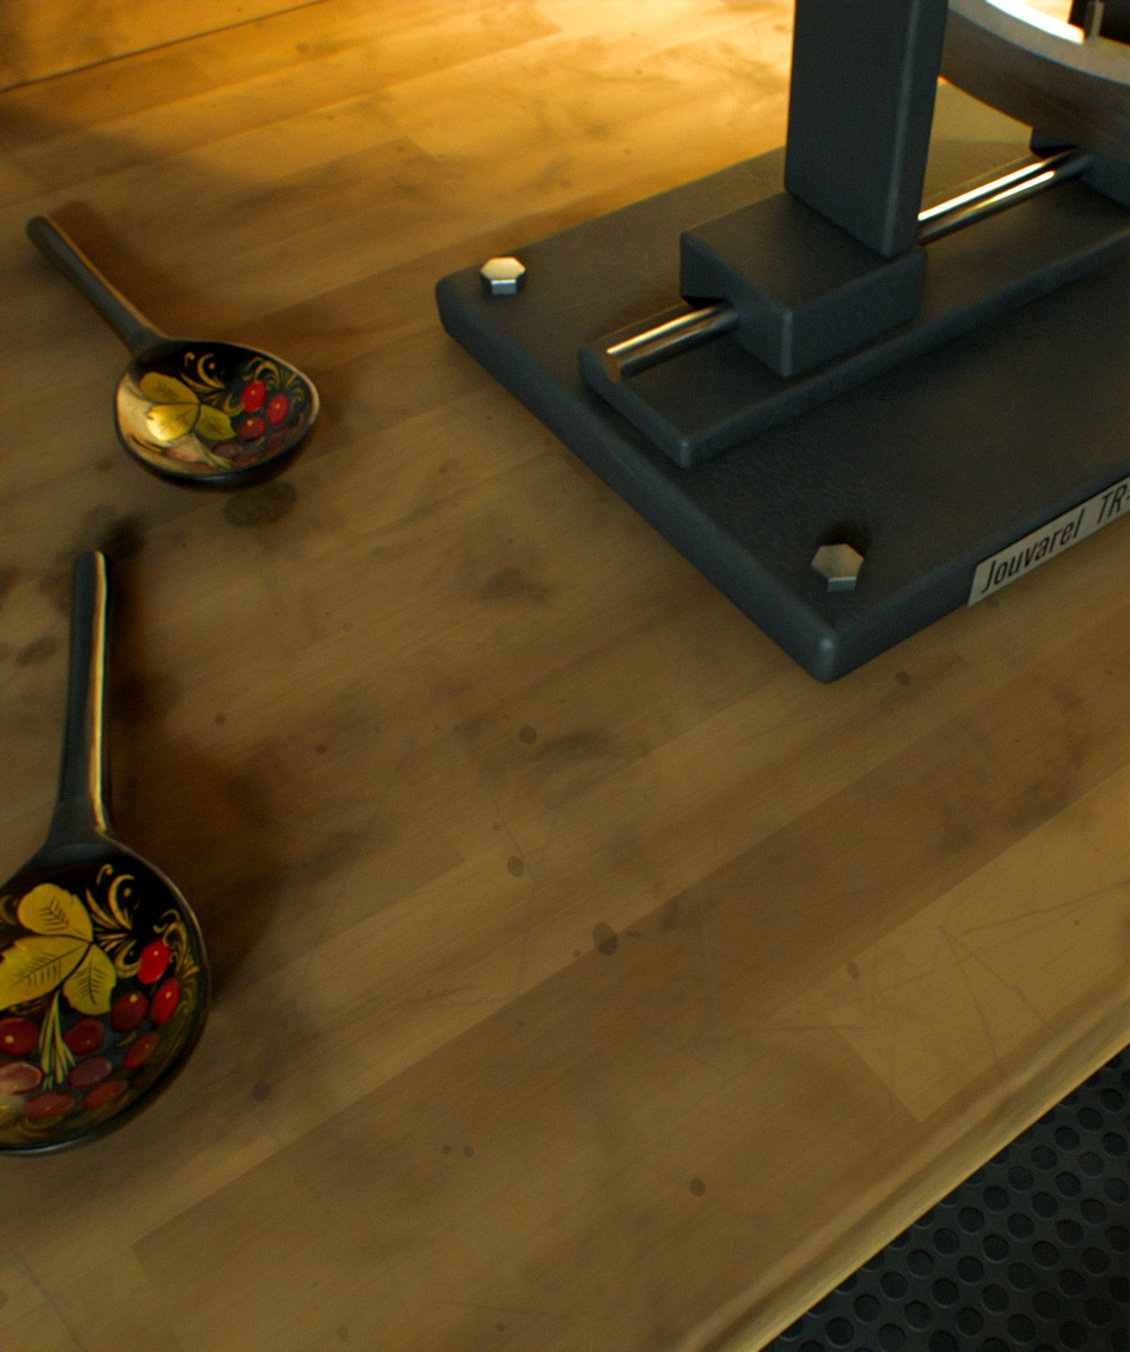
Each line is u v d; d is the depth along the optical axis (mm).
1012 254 435
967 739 355
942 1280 1155
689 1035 301
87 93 549
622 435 393
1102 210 452
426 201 507
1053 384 413
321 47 579
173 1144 282
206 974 285
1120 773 350
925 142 359
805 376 393
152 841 329
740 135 543
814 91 369
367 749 348
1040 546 385
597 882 325
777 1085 294
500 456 419
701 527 373
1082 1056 327
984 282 424
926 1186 308
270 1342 259
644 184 519
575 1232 274
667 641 374
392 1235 272
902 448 393
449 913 319
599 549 395
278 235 490
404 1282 267
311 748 347
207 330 455
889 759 350
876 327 396
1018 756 352
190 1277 266
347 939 313
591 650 371
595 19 602
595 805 339
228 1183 278
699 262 390
